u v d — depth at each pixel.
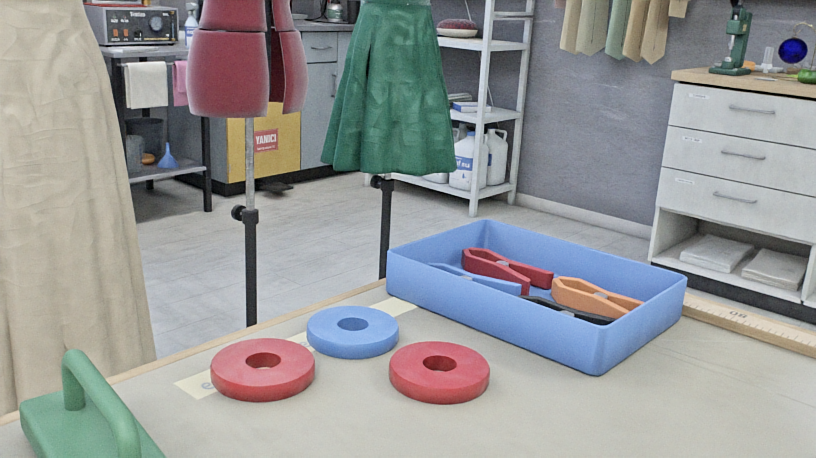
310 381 0.509
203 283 2.961
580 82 3.870
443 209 4.103
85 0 3.538
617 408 0.504
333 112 2.455
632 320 0.559
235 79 1.926
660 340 0.607
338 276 3.106
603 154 3.864
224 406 0.481
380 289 0.676
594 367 0.538
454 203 4.226
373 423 0.471
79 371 0.396
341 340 0.550
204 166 3.751
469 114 3.941
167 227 3.575
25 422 0.424
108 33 3.434
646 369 0.559
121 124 3.362
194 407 0.478
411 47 2.364
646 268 0.656
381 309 0.634
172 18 3.653
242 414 0.473
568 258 0.706
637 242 3.739
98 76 1.663
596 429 0.478
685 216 3.427
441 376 0.508
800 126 2.740
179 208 3.867
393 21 2.333
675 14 3.254
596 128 3.861
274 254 3.309
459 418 0.482
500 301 0.581
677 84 3.003
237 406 0.482
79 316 1.646
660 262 3.218
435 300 0.626
